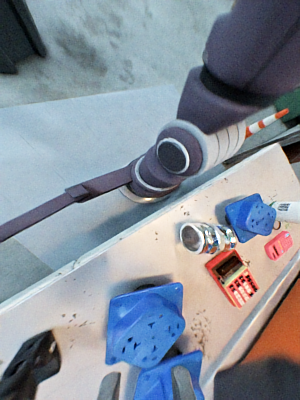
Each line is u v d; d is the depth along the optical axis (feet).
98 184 0.656
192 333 0.664
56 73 2.665
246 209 0.655
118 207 1.074
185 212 0.674
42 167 0.896
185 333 0.649
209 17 4.322
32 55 2.529
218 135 0.263
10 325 0.415
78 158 0.979
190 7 4.036
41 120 0.903
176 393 0.223
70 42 2.779
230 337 0.759
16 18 2.033
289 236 0.963
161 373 0.504
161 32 3.620
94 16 2.978
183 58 3.869
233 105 0.179
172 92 1.307
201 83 0.190
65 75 2.724
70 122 0.968
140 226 0.597
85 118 1.006
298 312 0.836
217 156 0.299
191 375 0.530
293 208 0.753
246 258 0.833
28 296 0.441
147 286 0.565
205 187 0.745
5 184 0.823
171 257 0.635
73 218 0.954
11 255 2.317
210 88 0.184
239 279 0.704
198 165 0.303
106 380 0.242
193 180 1.366
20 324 0.423
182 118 0.255
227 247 0.510
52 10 2.678
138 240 0.577
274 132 5.493
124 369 0.537
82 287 0.492
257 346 0.783
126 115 1.126
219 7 4.516
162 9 3.658
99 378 0.502
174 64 3.743
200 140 0.257
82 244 0.969
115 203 1.067
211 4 4.378
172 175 0.469
